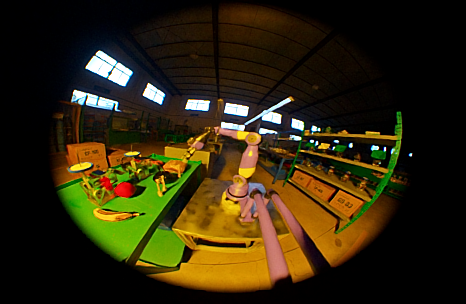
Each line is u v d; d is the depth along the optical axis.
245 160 0.325
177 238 0.284
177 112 10.547
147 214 0.147
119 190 0.145
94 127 1.964
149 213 0.154
